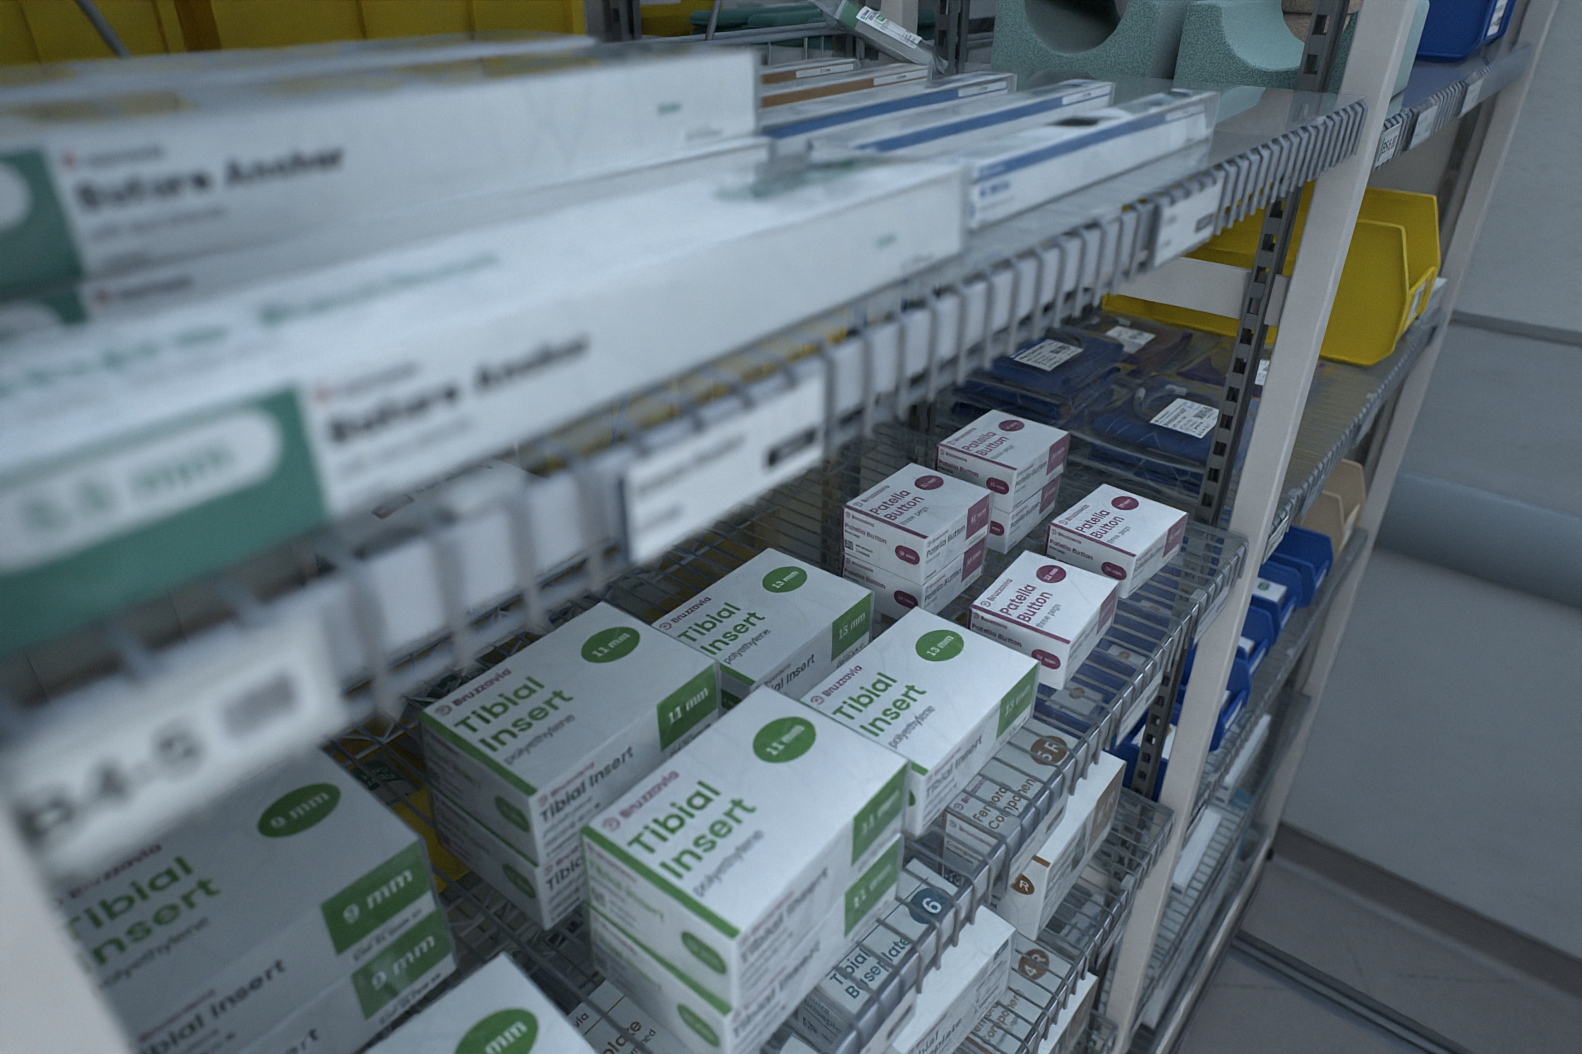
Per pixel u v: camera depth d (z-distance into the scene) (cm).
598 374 23.8
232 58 35.4
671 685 55.7
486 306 21.5
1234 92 73.0
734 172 33.4
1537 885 188.9
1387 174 149.4
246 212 25.2
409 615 20.3
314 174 26.3
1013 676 64.0
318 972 44.3
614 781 53.4
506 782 49.5
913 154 44.7
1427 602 181.9
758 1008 46.2
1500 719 181.7
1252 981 196.2
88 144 22.2
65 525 15.9
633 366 24.6
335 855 45.4
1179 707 118.7
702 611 70.0
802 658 67.2
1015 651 66.2
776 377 27.7
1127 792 107.7
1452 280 148.4
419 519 20.2
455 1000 44.6
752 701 54.6
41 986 15.9
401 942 47.6
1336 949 202.4
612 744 52.3
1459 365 164.5
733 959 42.3
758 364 98.1
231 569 72.5
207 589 71.6
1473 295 159.7
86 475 15.9
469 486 21.1
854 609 71.0
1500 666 178.2
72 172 22.2
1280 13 94.1
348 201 27.2
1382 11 68.8
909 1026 75.5
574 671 56.7
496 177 30.7
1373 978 196.8
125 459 16.3
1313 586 146.1
